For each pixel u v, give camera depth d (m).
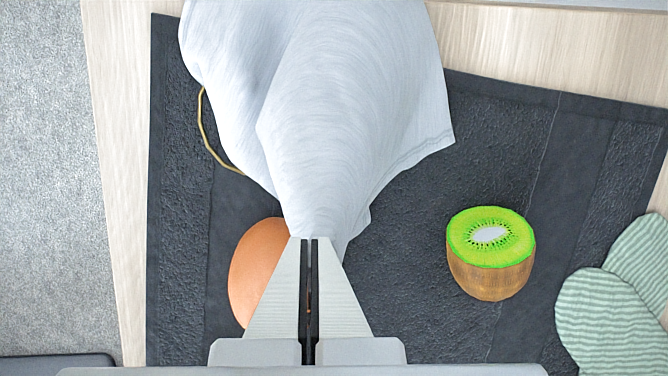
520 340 0.365
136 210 0.323
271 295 0.113
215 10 0.273
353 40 0.209
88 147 1.082
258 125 0.264
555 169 0.324
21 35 1.004
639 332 0.362
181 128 0.303
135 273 0.337
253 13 0.275
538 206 0.331
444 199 0.326
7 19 0.993
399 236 0.333
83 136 1.074
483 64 0.304
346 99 0.182
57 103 1.050
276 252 0.285
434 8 0.292
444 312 0.354
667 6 0.350
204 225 0.324
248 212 0.323
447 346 0.363
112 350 1.248
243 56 0.273
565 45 0.302
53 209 1.123
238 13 0.272
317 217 0.139
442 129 0.294
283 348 0.096
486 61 0.303
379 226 0.330
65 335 1.228
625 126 0.317
